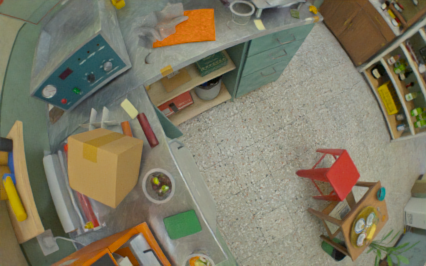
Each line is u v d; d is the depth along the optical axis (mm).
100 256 274
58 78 386
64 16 428
